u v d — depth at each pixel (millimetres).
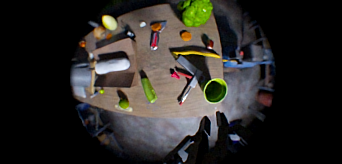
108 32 299
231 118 1098
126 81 267
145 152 1354
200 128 93
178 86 299
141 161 1465
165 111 313
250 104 1042
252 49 364
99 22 1106
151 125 1217
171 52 288
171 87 301
